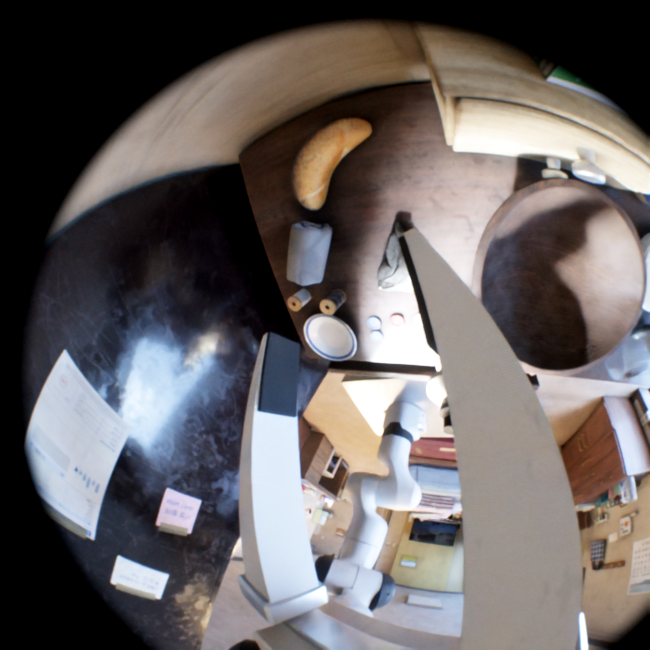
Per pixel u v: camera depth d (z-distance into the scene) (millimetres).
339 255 278
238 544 1709
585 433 1247
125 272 103
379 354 400
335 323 367
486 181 151
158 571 89
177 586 104
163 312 179
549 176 92
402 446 698
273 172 186
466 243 218
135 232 93
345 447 3050
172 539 150
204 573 176
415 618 1408
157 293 163
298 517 61
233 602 680
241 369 339
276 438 67
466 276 250
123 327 121
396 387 753
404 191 191
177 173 104
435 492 1893
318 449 2737
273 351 74
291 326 463
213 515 249
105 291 81
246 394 353
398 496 562
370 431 2421
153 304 161
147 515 124
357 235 249
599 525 864
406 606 1854
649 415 655
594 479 939
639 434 708
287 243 277
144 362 160
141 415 155
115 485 89
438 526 3885
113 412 110
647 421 667
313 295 341
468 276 250
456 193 175
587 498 944
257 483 55
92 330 74
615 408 956
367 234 245
